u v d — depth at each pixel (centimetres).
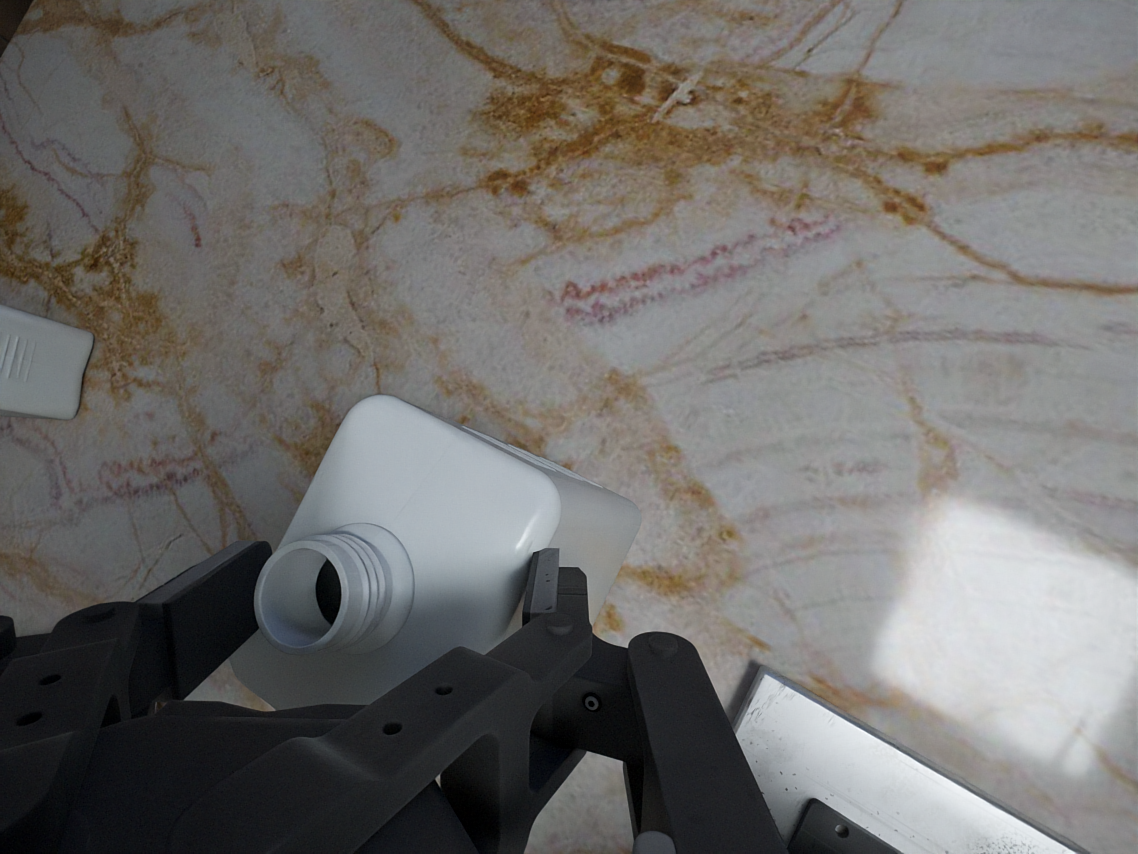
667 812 6.4
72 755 6.3
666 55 35.6
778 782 26.0
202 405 40.3
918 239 29.9
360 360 37.5
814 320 30.5
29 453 43.8
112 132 47.8
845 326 30.1
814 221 31.5
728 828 6.2
